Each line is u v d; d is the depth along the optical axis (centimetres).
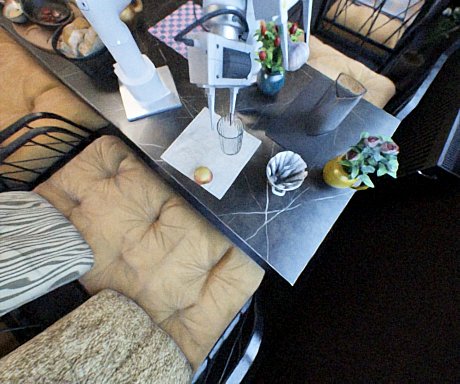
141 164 84.5
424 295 48.7
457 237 50.5
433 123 73.5
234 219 49.1
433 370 38.6
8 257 49.2
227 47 27.4
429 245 55.9
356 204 109.9
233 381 47.3
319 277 96.0
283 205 50.5
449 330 40.3
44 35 65.7
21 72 94.3
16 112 91.1
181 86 62.4
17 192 67.1
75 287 70.6
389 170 36.2
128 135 56.2
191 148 55.2
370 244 78.3
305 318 85.2
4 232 54.1
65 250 60.8
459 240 49.6
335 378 55.5
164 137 56.3
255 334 53.0
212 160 54.1
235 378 47.5
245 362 48.6
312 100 61.3
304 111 59.9
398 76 157.4
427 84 79.1
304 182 52.7
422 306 47.5
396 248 65.6
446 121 66.9
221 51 26.8
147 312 63.6
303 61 30.7
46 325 55.6
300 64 31.1
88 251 67.0
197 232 72.4
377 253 71.8
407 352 44.3
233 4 24.3
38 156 86.0
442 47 146.6
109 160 81.6
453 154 58.8
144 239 71.5
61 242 61.4
